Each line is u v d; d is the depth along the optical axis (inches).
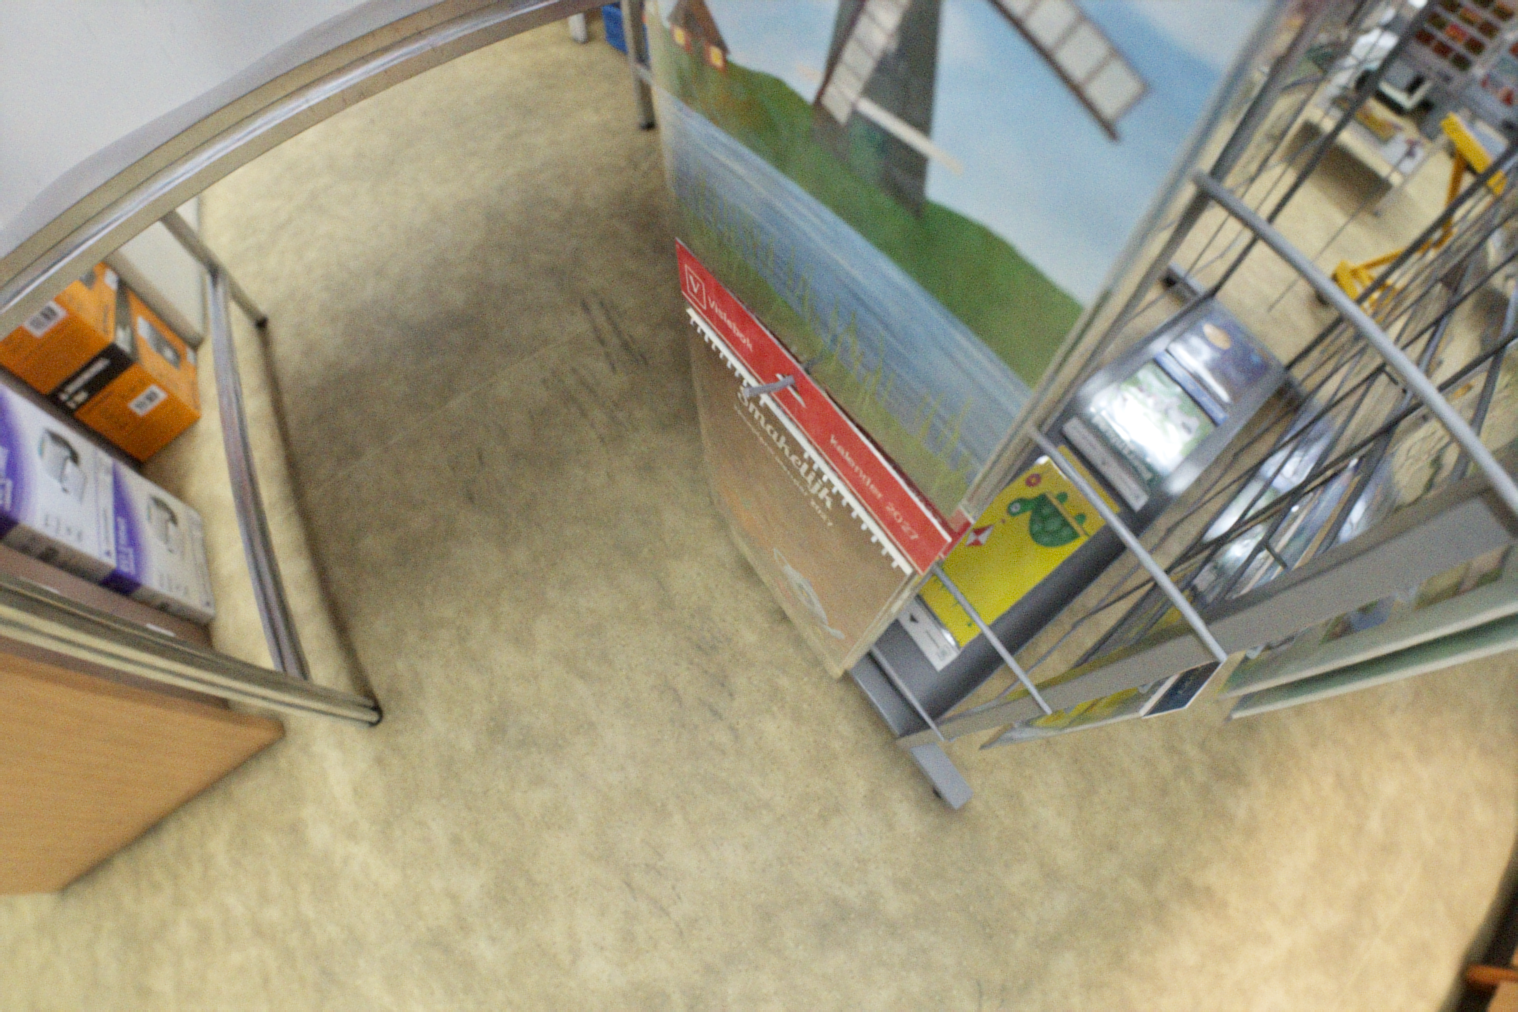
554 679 37.58
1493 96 21.06
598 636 38.72
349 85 10.10
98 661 16.45
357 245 55.09
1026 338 5.75
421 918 31.24
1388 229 61.41
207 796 33.36
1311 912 29.51
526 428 45.05
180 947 28.78
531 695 37.14
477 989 29.65
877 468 10.36
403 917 31.19
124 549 31.16
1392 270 32.65
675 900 32.28
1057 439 41.72
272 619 30.45
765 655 38.23
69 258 8.44
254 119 9.51
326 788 34.22
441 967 30.07
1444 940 27.05
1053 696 15.87
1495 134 66.20
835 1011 29.51
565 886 32.48
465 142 62.10
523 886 32.39
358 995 28.88
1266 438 45.03
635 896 32.35
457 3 10.04
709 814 34.35
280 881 31.46
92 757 23.26
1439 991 25.55
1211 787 33.77
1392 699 35.19
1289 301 52.64
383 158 62.00
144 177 8.54
